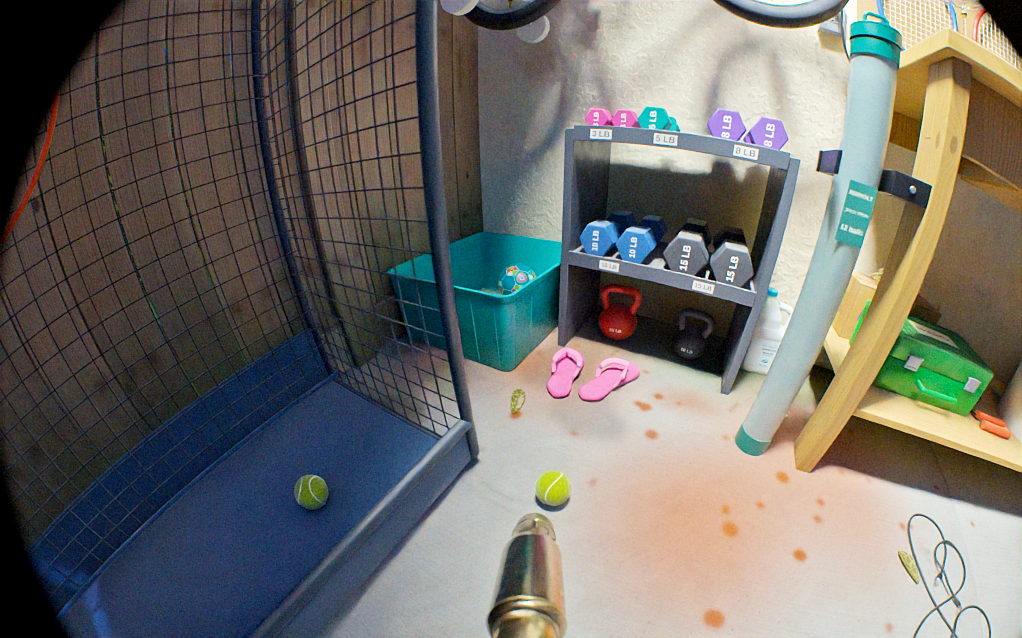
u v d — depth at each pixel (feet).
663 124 2.040
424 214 3.378
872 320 1.492
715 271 2.340
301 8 1.236
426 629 1.291
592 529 1.817
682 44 2.232
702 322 3.694
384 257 3.092
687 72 2.377
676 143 1.964
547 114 3.202
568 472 2.162
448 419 2.536
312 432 2.173
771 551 1.595
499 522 1.845
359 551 1.326
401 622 1.302
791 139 2.277
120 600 0.712
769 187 2.356
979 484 1.542
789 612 1.264
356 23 1.741
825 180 2.303
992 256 1.532
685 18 2.060
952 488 1.618
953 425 1.446
